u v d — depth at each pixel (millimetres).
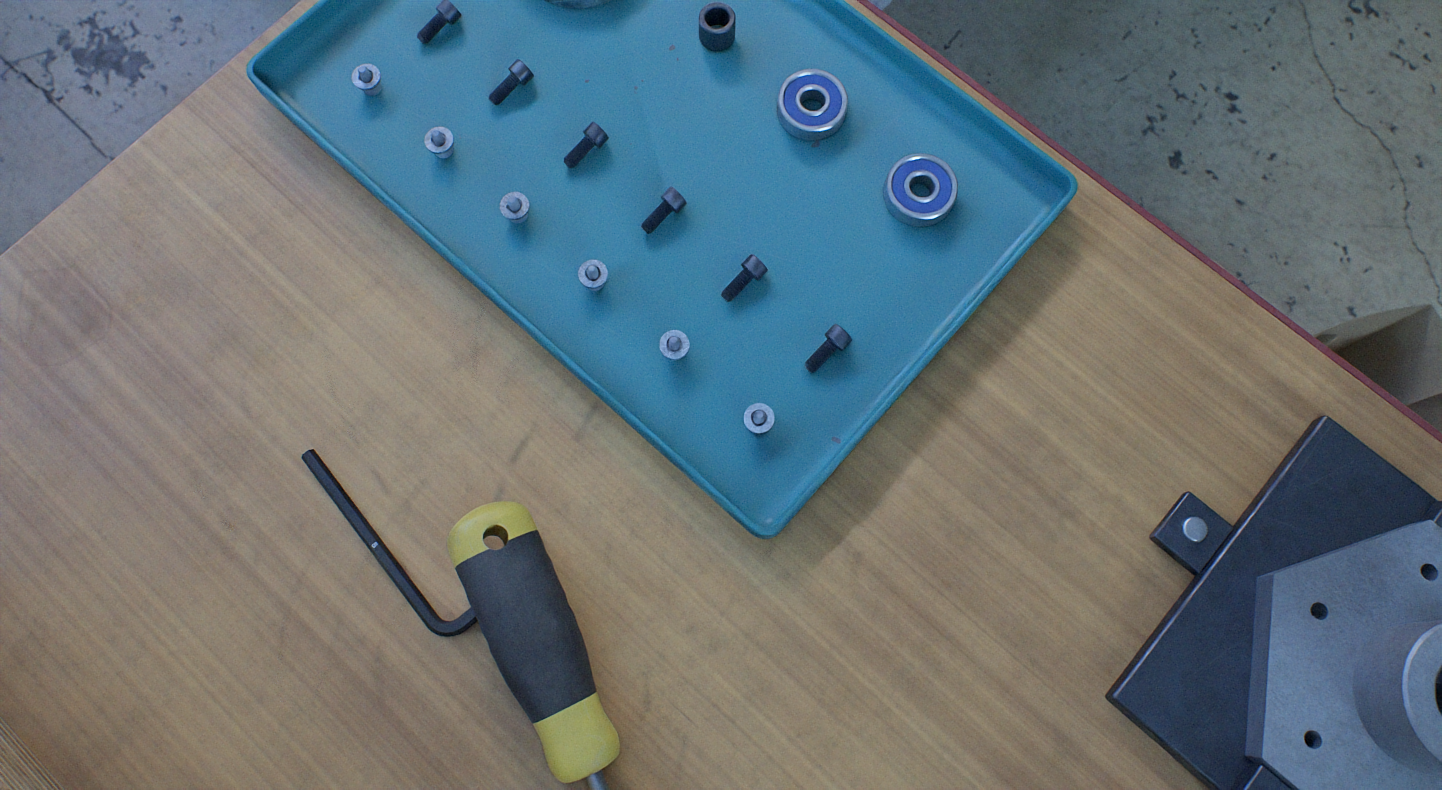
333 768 375
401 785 373
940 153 441
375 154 439
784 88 438
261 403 412
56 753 375
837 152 441
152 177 438
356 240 431
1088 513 402
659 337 417
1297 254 1408
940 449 409
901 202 425
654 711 381
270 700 381
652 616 390
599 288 422
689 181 437
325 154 442
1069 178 424
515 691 358
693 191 435
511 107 445
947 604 392
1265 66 1488
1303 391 417
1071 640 389
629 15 458
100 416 410
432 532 398
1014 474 406
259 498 401
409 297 424
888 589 394
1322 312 1385
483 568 359
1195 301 427
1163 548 396
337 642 387
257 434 408
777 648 387
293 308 423
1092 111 1465
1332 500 394
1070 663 387
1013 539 399
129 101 1457
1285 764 357
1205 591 385
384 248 430
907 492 404
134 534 397
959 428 411
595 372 413
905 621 391
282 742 377
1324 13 1513
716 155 440
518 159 439
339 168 440
